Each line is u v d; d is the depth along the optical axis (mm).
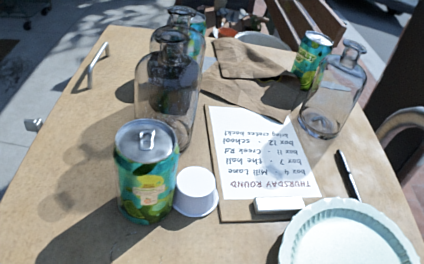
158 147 287
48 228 313
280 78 623
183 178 361
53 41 2095
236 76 583
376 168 471
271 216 371
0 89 1601
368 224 369
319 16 943
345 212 376
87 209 342
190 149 444
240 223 362
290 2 1240
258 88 580
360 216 373
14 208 321
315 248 336
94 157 404
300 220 351
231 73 588
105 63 583
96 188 367
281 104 557
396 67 943
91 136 432
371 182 445
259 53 656
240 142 464
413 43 862
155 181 282
